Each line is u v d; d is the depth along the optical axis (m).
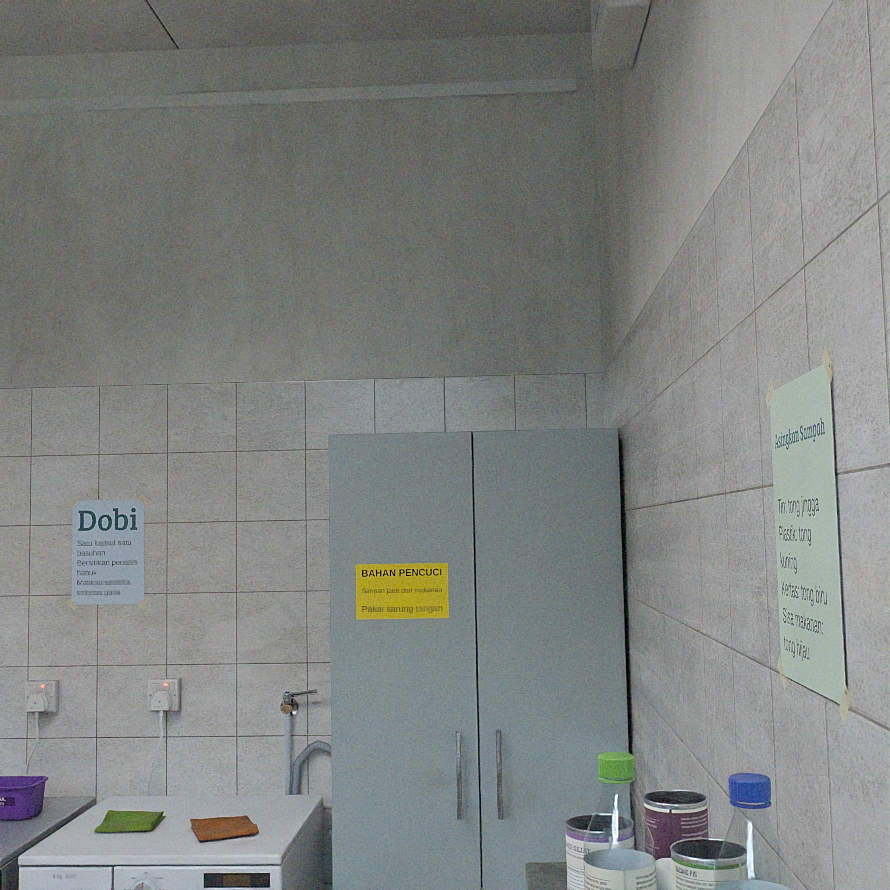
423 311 3.056
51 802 2.880
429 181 3.087
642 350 2.164
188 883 2.369
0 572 3.055
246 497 3.037
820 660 0.975
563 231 3.055
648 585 2.157
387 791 2.495
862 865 0.880
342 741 2.510
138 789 2.983
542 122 3.085
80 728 3.006
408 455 2.559
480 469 2.547
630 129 2.273
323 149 3.111
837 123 0.900
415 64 3.118
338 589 2.540
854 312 0.868
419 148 3.097
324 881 2.936
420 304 3.058
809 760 1.029
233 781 2.972
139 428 3.069
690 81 1.567
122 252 3.116
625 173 2.378
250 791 2.967
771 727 1.174
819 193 0.955
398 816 2.489
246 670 2.996
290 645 2.995
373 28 3.052
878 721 0.834
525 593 2.517
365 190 3.094
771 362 1.137
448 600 2.525
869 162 0.825
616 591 2.507
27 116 3.166
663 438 1.910
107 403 3.080
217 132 3.132
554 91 3.076
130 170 3.136
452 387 3.033
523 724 2.492
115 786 2.987
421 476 2.553
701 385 1.537
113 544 3.042
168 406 3.070
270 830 2.565
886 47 0.784
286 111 3.126
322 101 3.115
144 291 3.103
